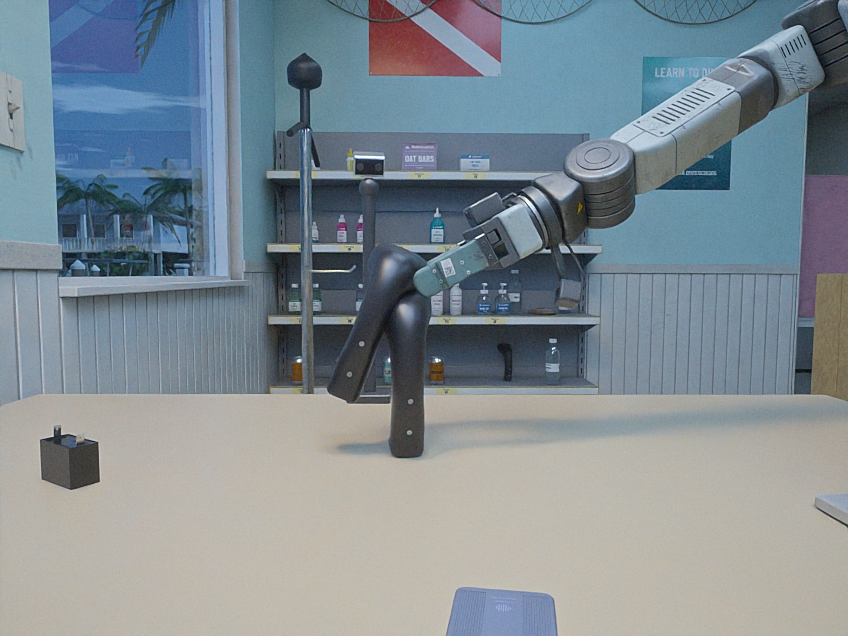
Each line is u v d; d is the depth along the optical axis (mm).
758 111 691
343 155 2892
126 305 1405
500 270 2949
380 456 611
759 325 3050
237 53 2319
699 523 448
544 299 2964
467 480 541
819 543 415
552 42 2923
